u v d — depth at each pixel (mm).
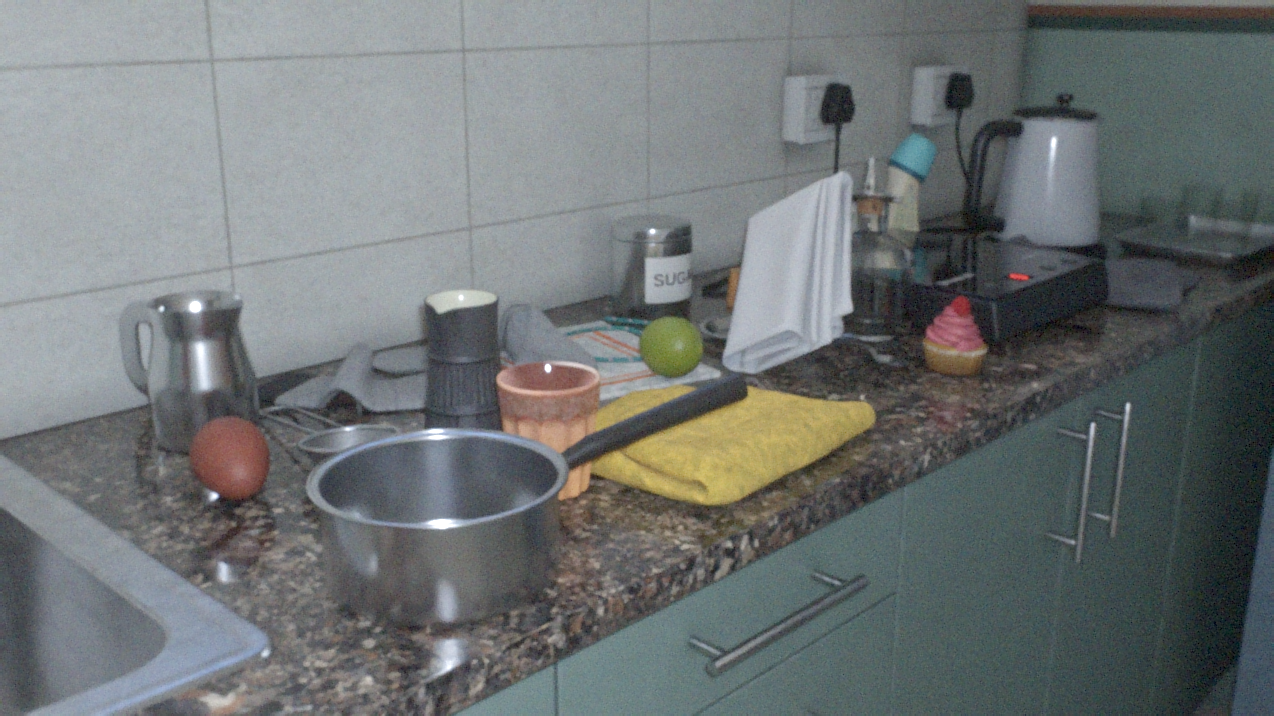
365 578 764
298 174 1249
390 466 884
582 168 1533
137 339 1104
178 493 974
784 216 1371
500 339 1273
